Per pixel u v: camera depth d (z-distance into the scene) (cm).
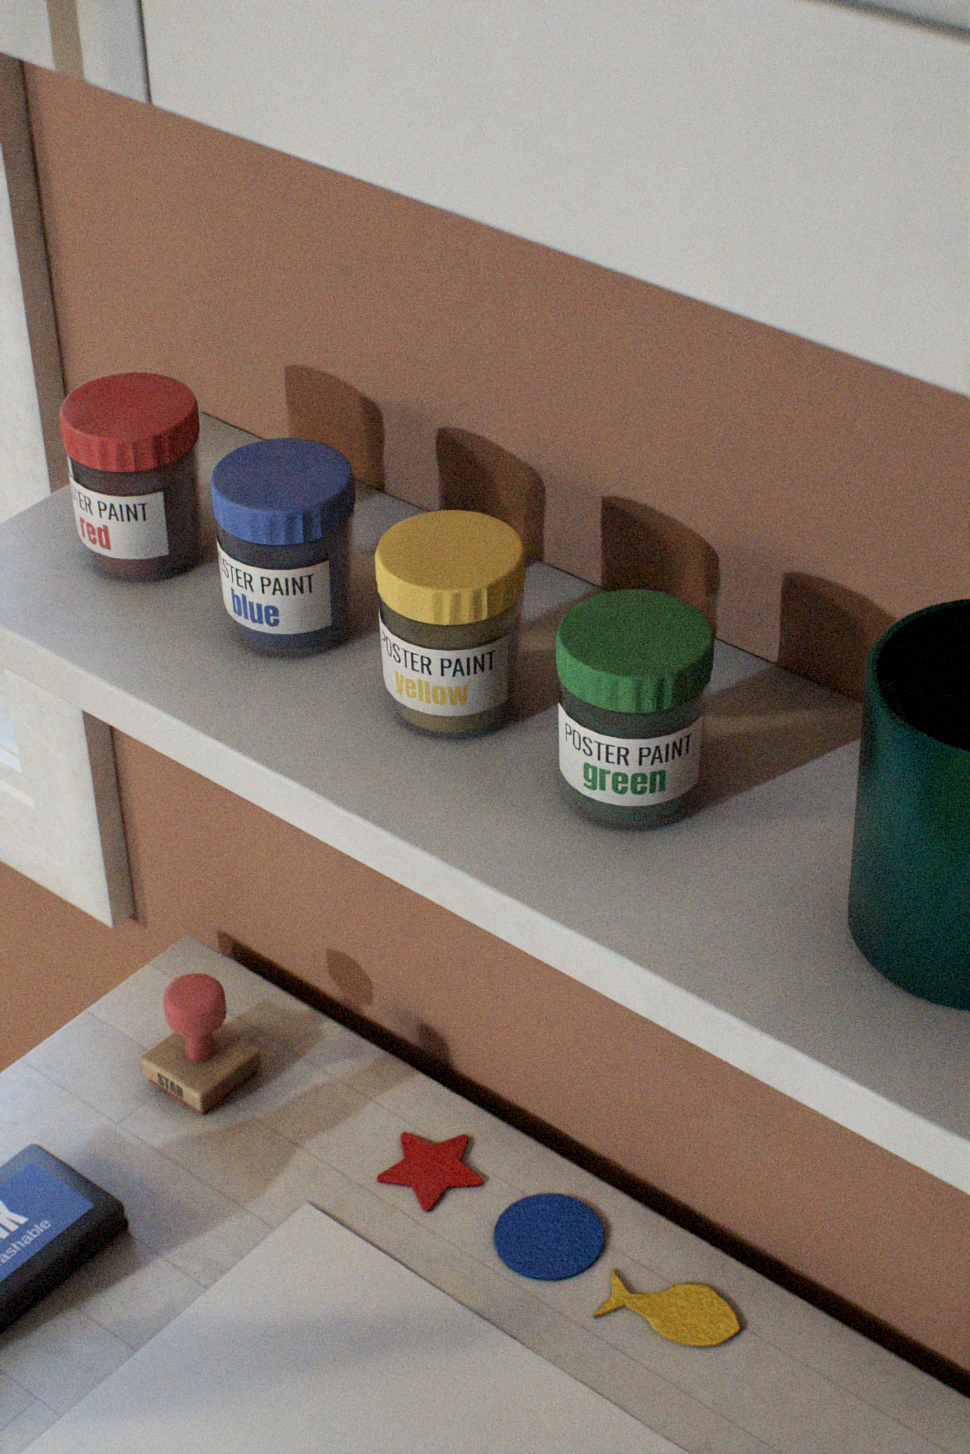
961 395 77.2
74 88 98.3
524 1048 110.8
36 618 91.2
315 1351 101.4
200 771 86.6
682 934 77.0
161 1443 97.9
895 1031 73.5
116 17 65.2
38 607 91.8
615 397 87.1
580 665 77.6
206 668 88.6
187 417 90.1
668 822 81.4
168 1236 106.4
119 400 91.1
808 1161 101.3
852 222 52.9
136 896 127.1
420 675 83.4
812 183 53.1
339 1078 113.8
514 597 82.5
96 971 134.1
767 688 87.2
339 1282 104.2
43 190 102.9
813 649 86.8
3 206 102.4
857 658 85.7
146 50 65.2
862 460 81.2
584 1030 107.1
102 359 106.1
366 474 98.2
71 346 107.1
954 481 79.1
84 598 92.2
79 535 93.4
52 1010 139.9
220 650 89.5
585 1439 97.8
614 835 80.9
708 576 88.5
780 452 83.3
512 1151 110.1
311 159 63.0
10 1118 112.1
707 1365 100.6
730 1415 98.7
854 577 83.9
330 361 96.3
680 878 79.1
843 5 50.6
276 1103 112.6
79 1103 112.8
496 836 80.9
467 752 84.5
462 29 57.5
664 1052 104.1
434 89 59.0
